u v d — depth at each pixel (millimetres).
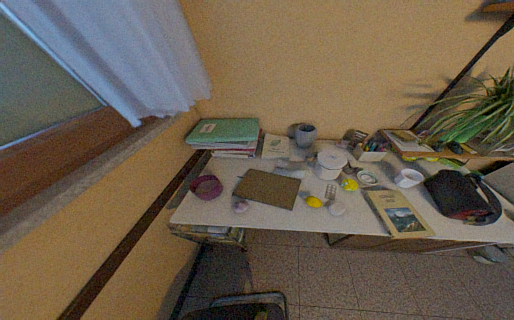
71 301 401
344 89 754
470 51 602
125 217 526
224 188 706
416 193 682
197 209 623
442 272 957
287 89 771
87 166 408
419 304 845
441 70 662
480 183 715
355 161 851
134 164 548
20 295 322
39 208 311
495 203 640
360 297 868
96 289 441
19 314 322
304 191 692
